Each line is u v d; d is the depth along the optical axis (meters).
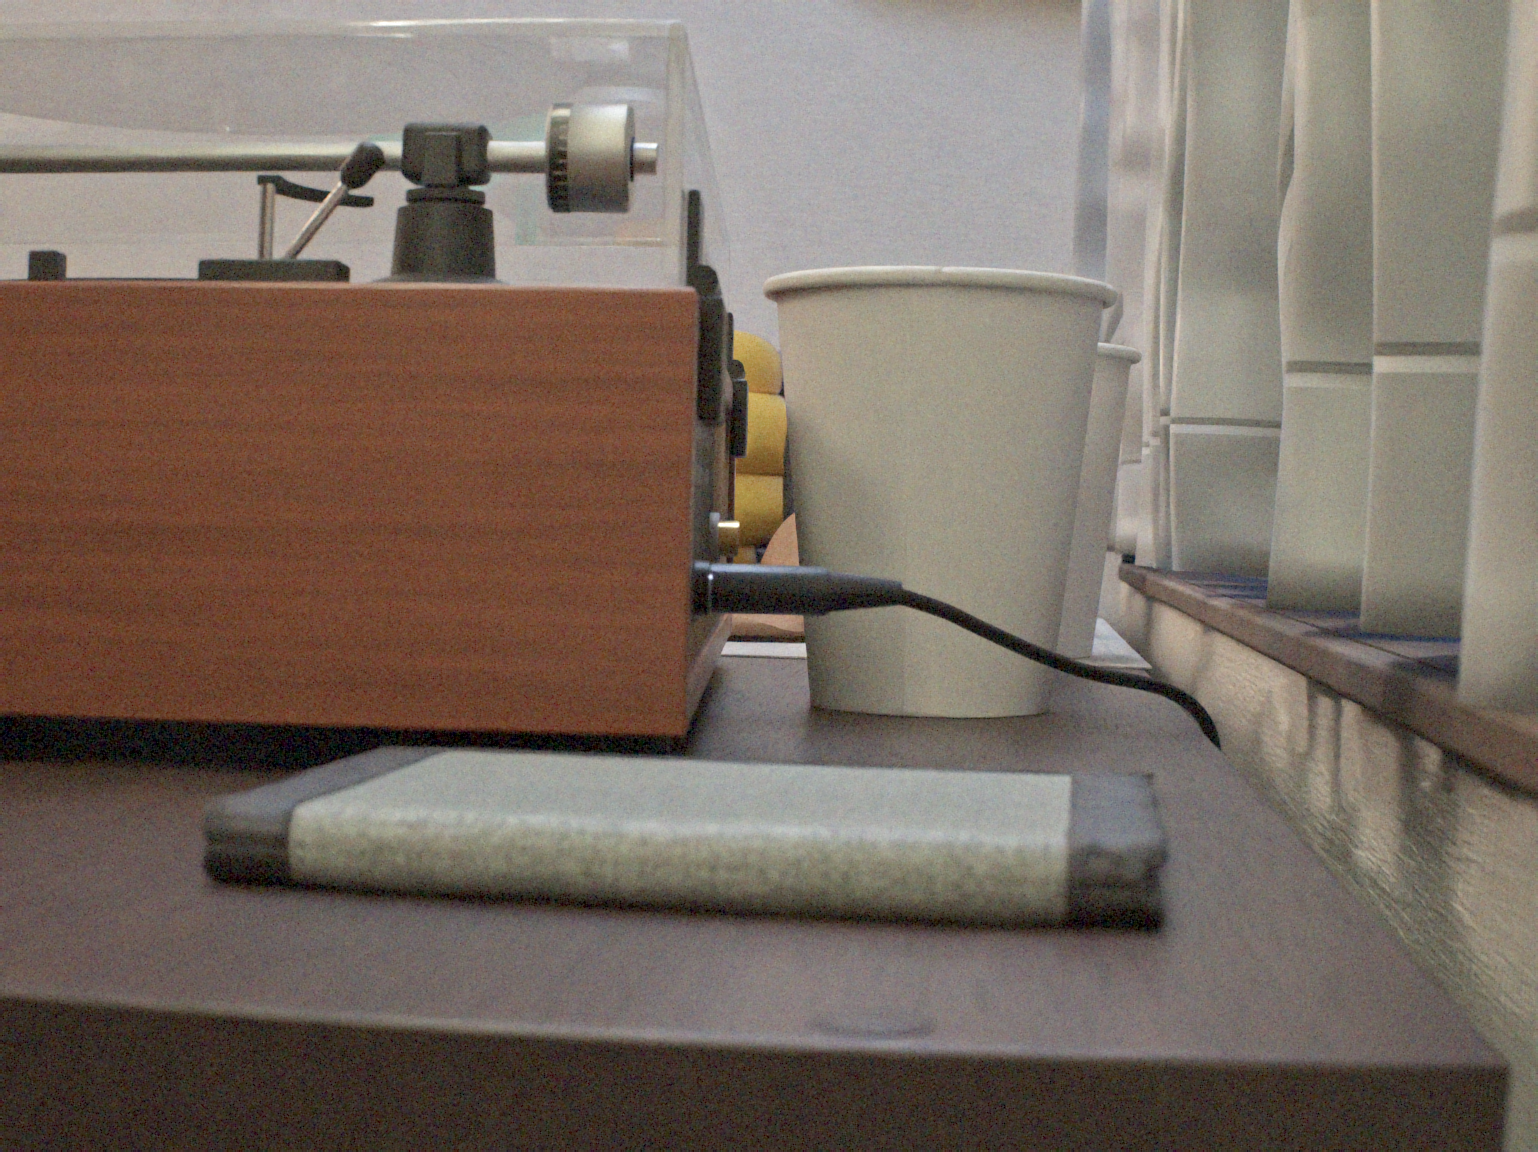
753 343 1.647
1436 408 0.427
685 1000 0.219
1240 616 0.872
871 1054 0.203
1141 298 1.332
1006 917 0.262
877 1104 0.203
